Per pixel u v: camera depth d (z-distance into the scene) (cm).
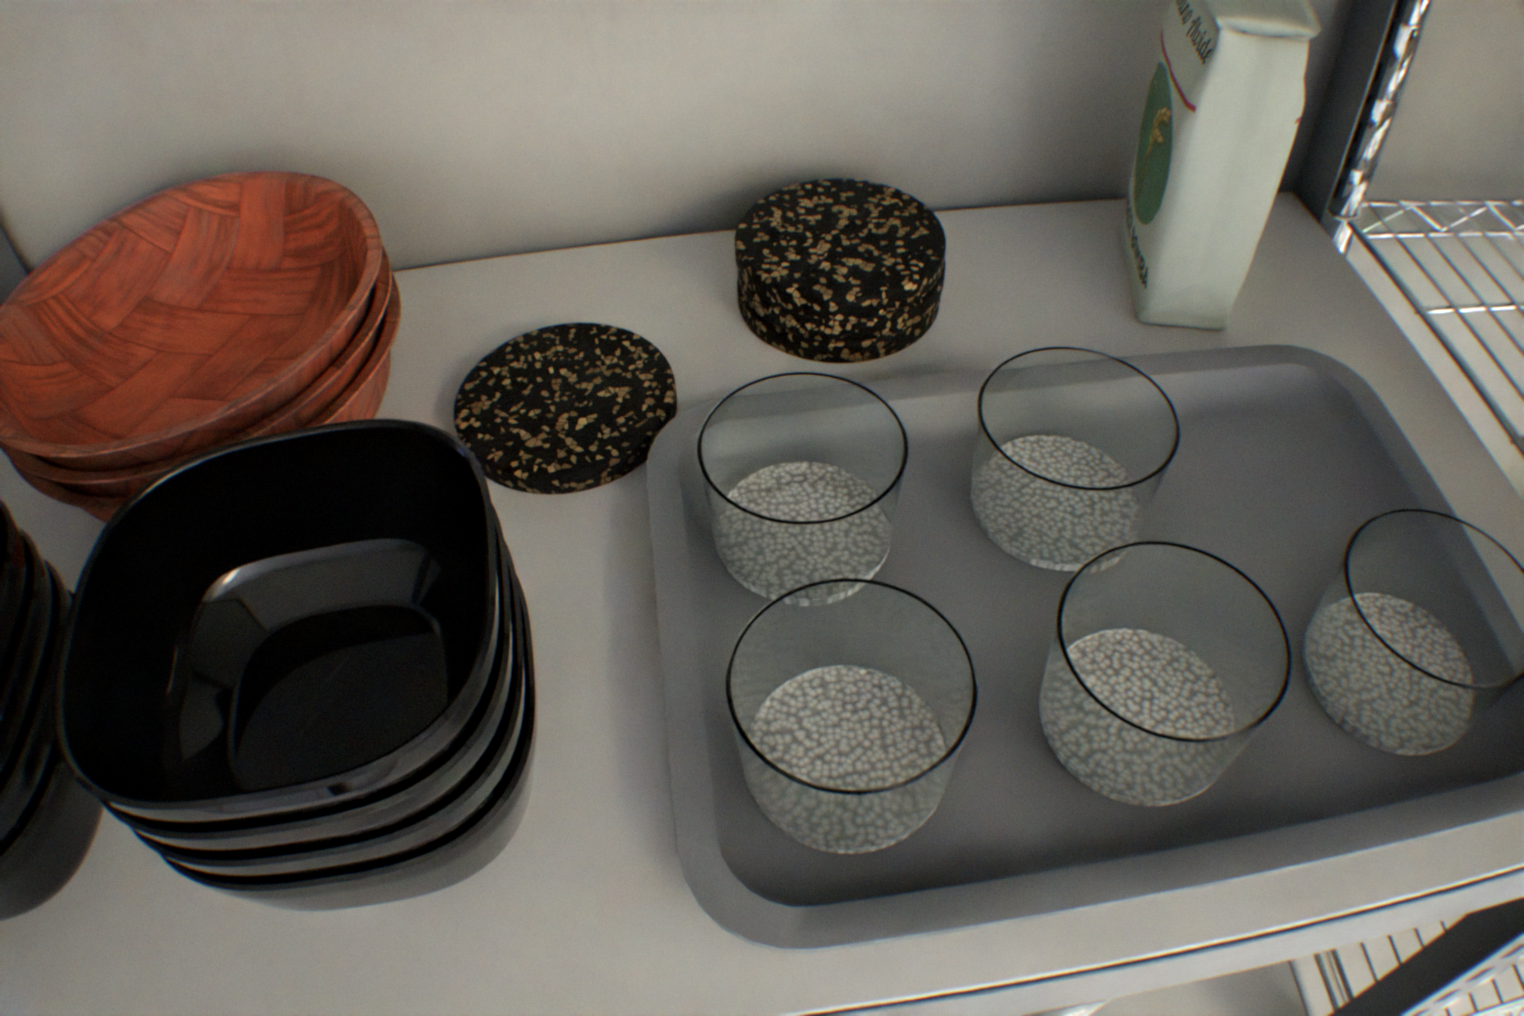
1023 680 41.3
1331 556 44.4
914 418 49.7
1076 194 63.6
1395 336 54.2
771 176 60.6
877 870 36.7
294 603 37.5
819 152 59.7
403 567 37.7
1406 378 52.1
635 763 40.2
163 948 35.8
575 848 38.1
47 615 33.8
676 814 36.7
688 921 36.2
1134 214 54.8
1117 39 55.6
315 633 37.0
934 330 55.3
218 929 36.3
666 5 51.9
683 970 35.1
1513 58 57.1
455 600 36.8
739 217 62.5
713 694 40.7
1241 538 45.3
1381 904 35.1
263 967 35.4
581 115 56.1
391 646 36.5
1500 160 63.4
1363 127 57.7
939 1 53.2
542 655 43.5
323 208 50.4
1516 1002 68.2
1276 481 47.3
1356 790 37.4
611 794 39.4
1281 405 50.3
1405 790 36.9
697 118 57.1
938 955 35.1
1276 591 43.4
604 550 46.9
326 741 34.2
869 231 54.1
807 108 57.4
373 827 28.9
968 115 58.7
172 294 52.7
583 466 48.2
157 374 50.8
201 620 35.9
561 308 57.8
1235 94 43.8
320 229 51.4
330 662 36.2
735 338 55.5
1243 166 46.4
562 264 60.4
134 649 32.8
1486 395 51.9
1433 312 57.1
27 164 52.5
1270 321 55.1
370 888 31.7
